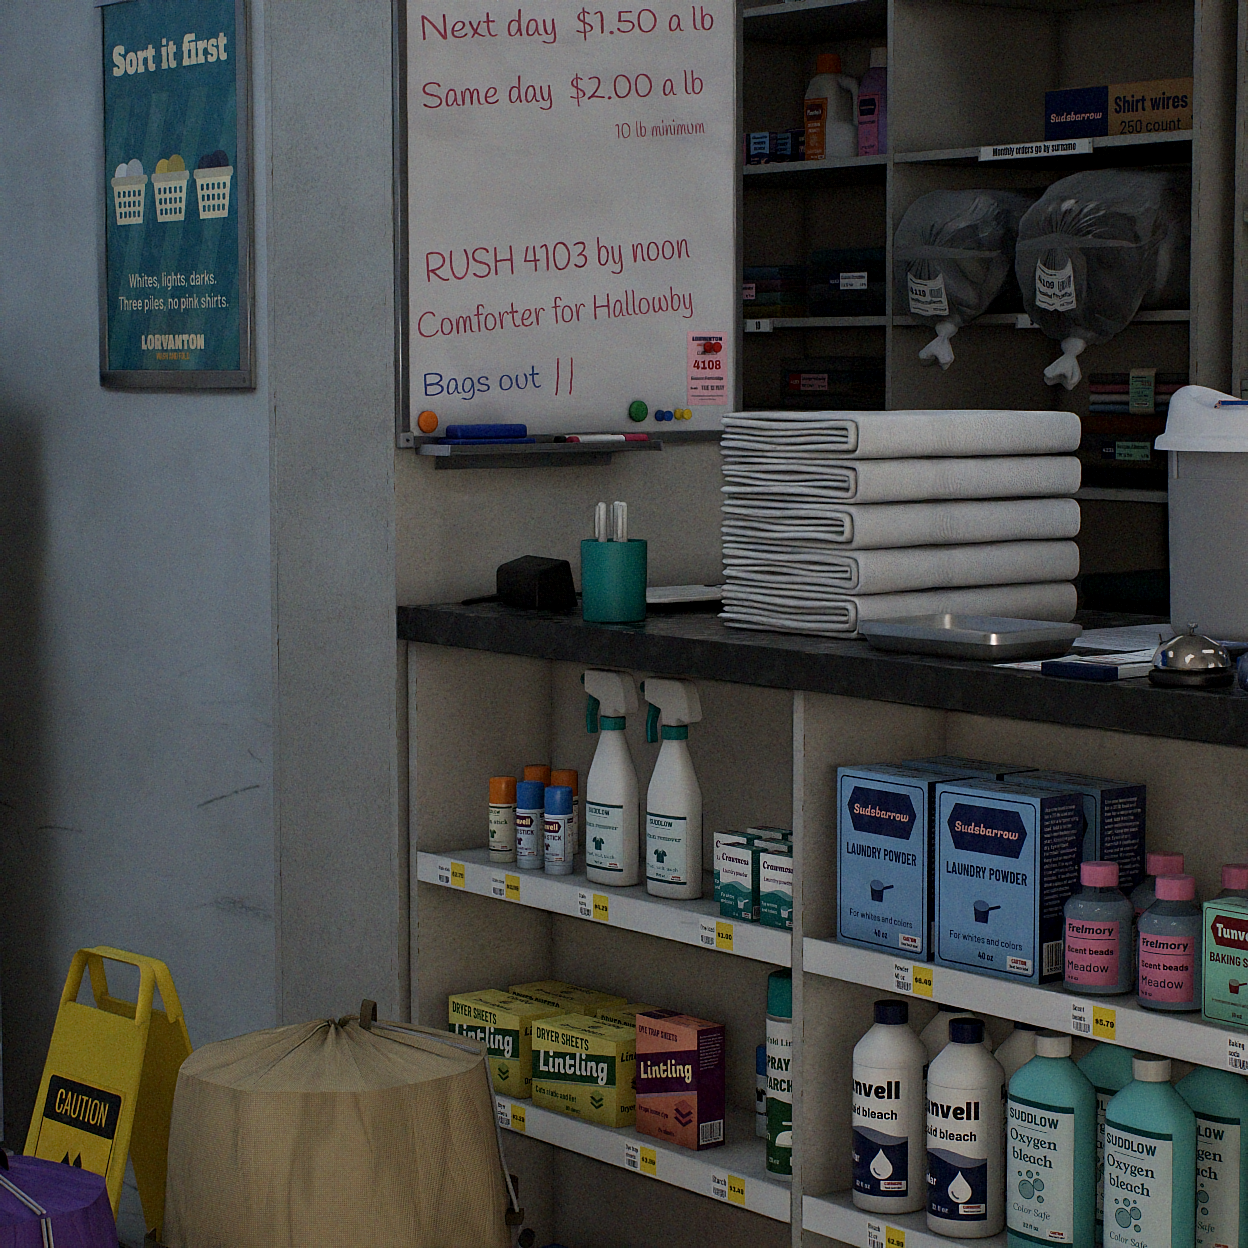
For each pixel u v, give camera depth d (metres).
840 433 3.508
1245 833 3.208
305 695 4.221
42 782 4.924
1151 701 2.982
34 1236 3.307
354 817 4.138
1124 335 6.295
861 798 3.387
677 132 4.261
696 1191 3.613
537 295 4.129
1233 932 2.984
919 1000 3.559
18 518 4.940
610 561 3.747
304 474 4.192
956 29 6.207
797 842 3.436
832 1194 3.481
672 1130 3.708
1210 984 3.010
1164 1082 3.100
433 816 4.060
